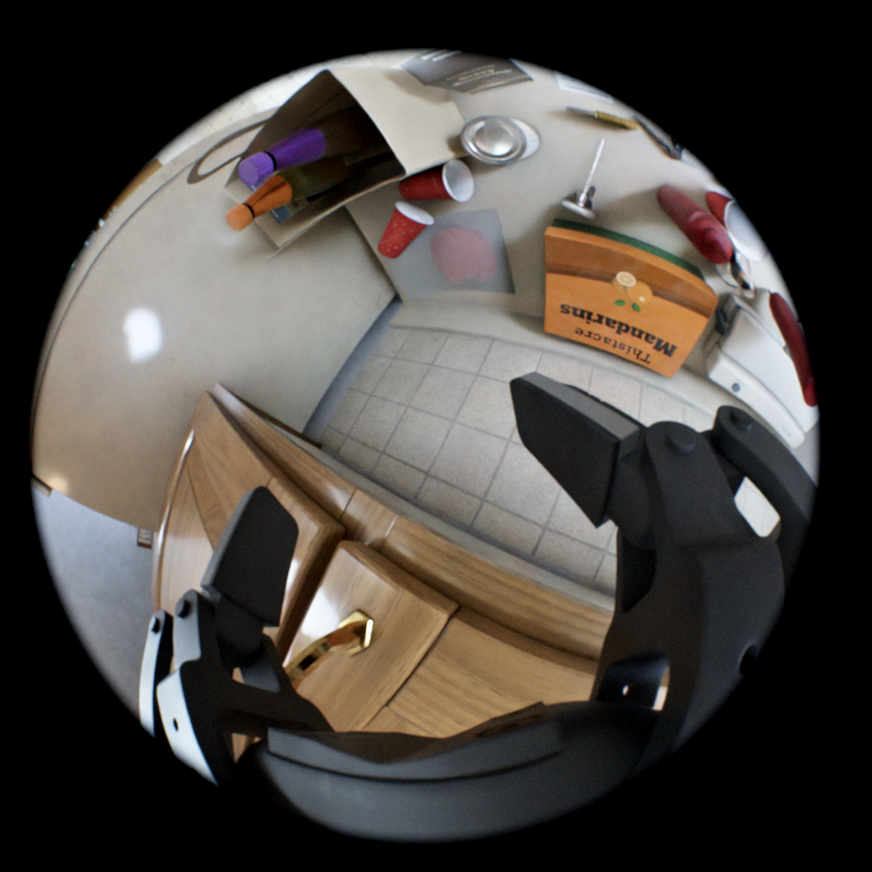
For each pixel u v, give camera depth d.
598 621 0.064
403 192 0.255
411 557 0.104
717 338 0.162
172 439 0.292
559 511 0.333
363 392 0.573
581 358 0.396
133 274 0.102
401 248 0.365
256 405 0.443
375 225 0.390
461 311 0.540
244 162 0.051
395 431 0.496
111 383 0.145
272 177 0.113
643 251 0.156
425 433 0.469
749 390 0.127
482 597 0.087
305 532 0.104
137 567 0.467
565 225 0.217
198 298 0.247
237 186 0.143
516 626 0.077
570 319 0.327
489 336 0.491
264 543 0.054
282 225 0.259
